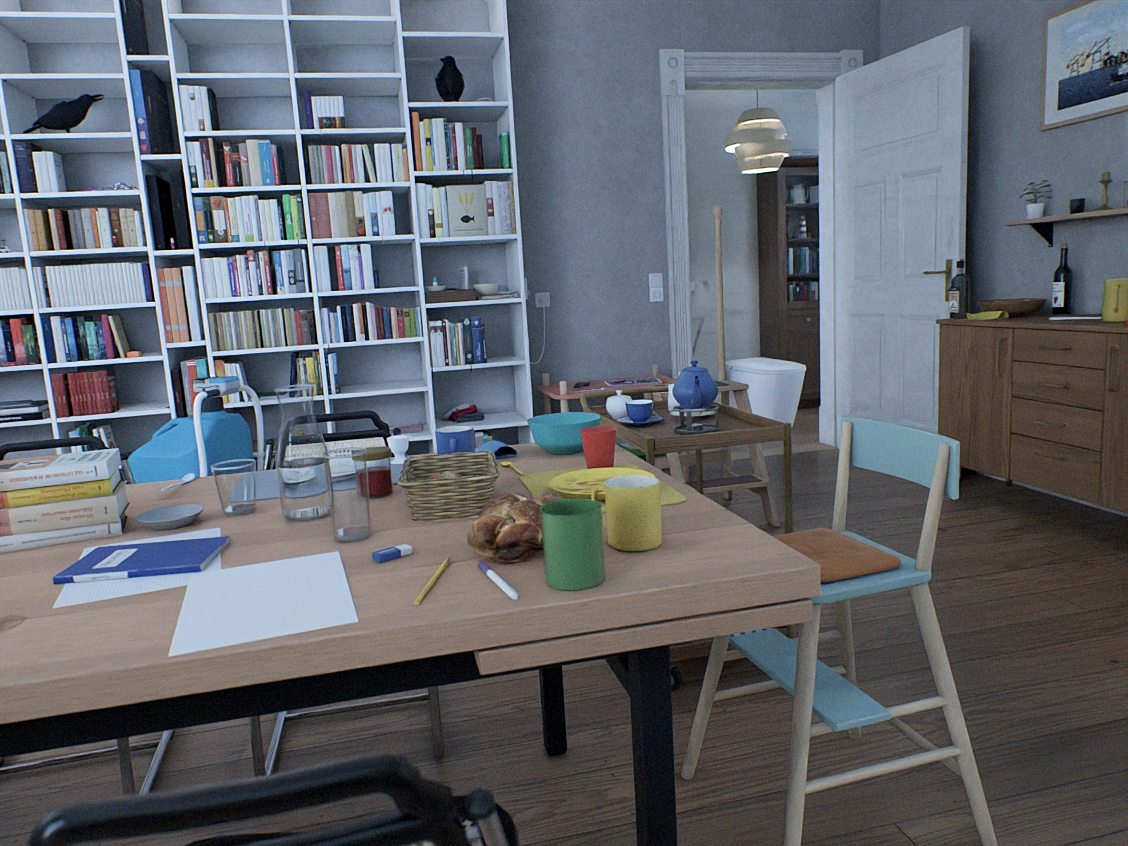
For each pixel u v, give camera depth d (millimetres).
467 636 1003
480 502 1417
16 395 4157
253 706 1080
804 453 5186
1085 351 3195
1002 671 2314
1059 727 2024
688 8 4654
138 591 1155
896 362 4646
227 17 3752
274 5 4168
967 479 4347
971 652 2436
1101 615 2631
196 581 1179
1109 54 3466
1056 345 3327
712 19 4695
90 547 1384
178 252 3847
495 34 4031
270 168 3898
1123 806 1723
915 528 3599
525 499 1321
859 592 1520
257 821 1845
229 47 4149
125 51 3680
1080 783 1806
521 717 2221
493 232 4184
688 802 1821
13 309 3732
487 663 1015
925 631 1589
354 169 3984
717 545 1205
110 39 3940
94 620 1058
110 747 2194
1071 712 2087
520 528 1173
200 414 3357
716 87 4898
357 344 4095
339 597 1084
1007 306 3771
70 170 4066
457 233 4145
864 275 4834
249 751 2134
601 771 1955
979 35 4176
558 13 4494
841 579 1543
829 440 5378
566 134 4600
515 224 4202
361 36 4123
